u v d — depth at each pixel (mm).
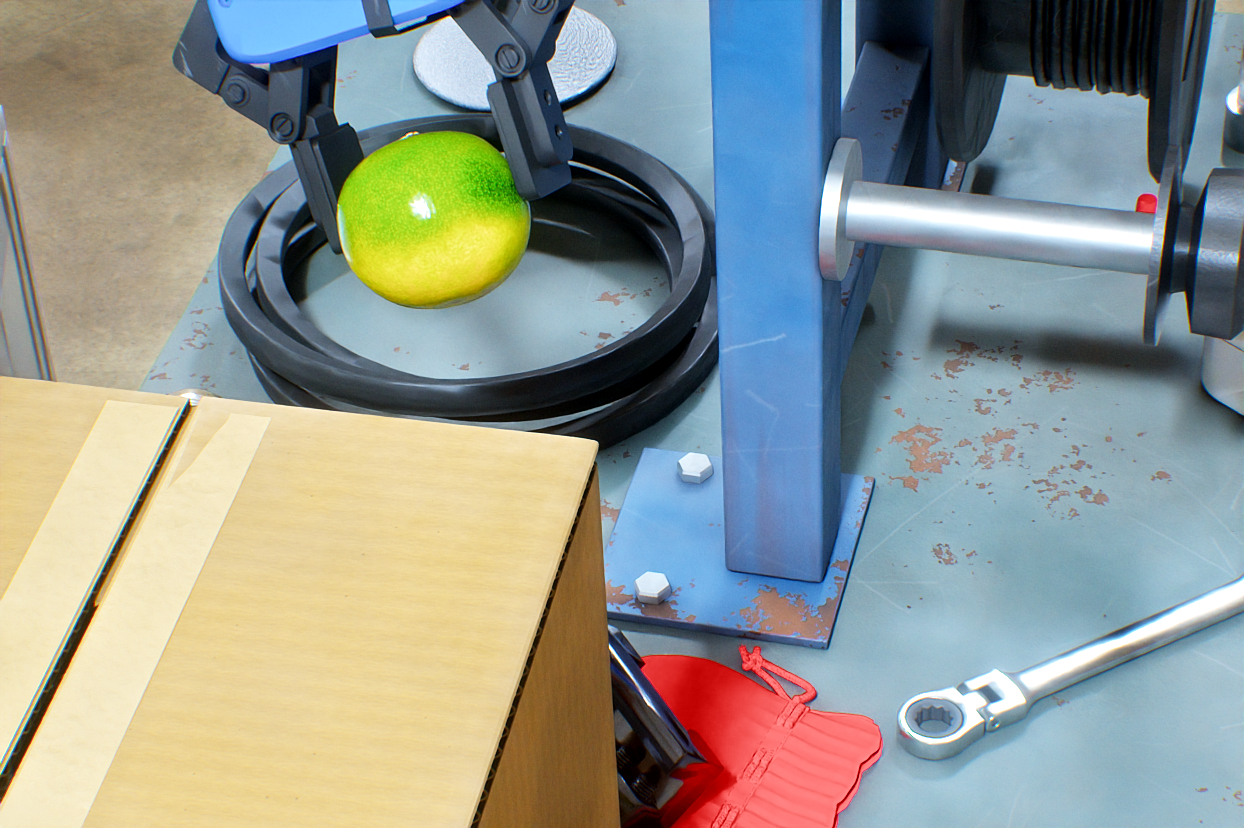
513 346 1389
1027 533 1283
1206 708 1204
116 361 2782
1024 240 1138
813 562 1248
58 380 2765
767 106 1116
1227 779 1175
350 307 1415
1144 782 1175
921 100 1396
